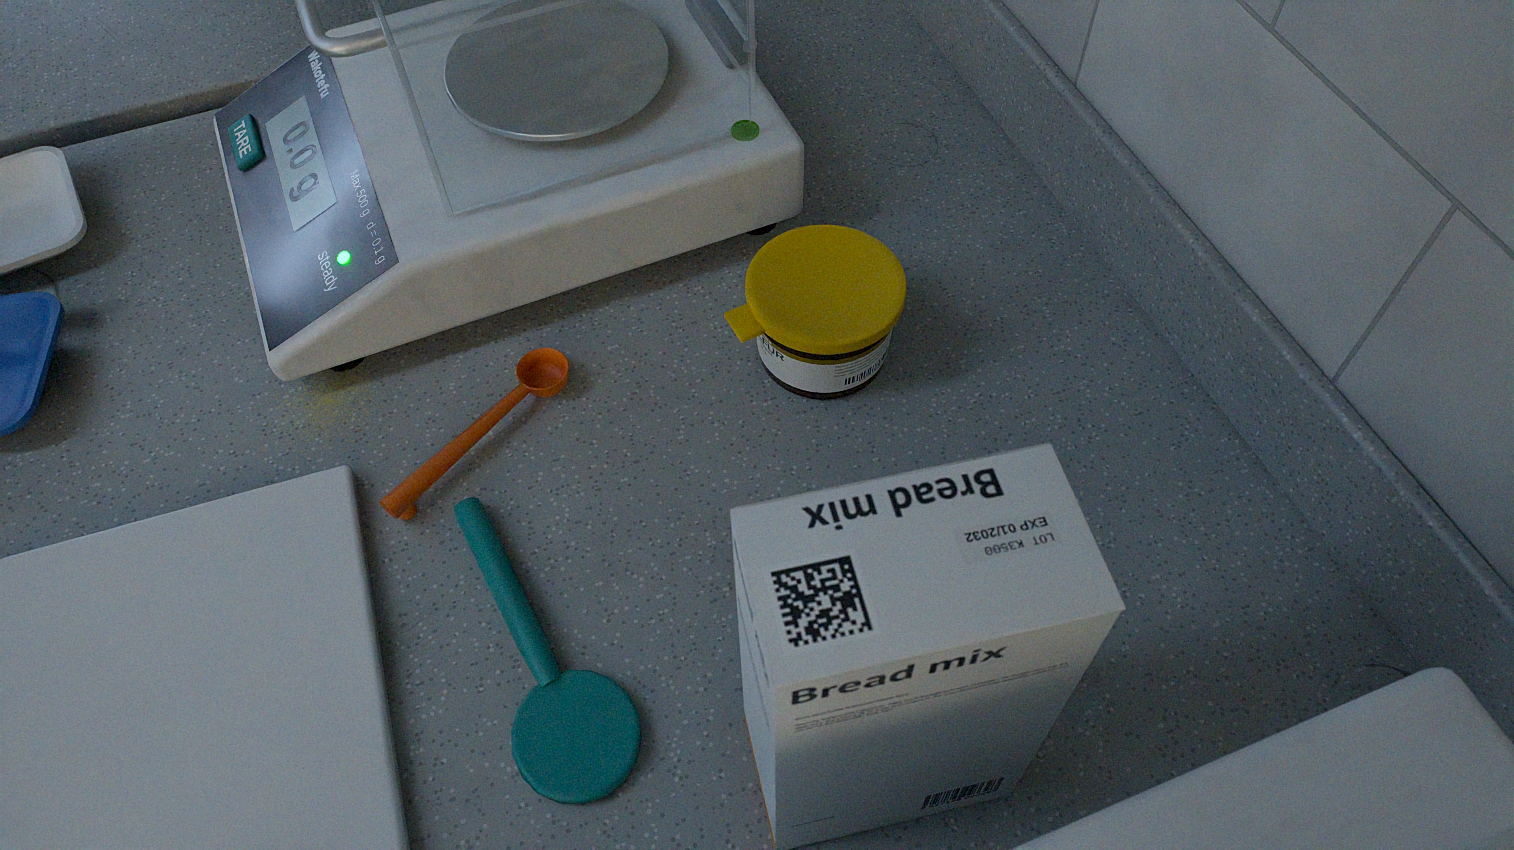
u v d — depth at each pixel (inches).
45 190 23.67
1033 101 22.84
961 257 22.40
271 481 19.61
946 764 14.12
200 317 21.81
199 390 20.78
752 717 14.80
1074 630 11.16
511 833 16.10
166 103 25.74
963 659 11.12
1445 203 14.47
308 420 20.35
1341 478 17.61
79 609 17.81
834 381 19.84
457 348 21.26
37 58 26.54
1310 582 18.17
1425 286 15.20
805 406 20.35
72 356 21.30
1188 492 19.18
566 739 16.58
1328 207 16.43
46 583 18.09
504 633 17.87
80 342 21.49
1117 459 19.59
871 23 26.80
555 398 20.55
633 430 20.11
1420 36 14.04
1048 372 20.71
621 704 16.87
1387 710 10.91
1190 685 17.20
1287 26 16.08
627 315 21.66
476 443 20.00
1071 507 11.59
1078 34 21.07
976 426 20.04
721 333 21.37
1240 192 18.15
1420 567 16.59
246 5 27.61
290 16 27.33
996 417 20.14
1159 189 20.09
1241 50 17.11
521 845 16.00
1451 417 15.49
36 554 18.40
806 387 20.08
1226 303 18.96
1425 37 13.98
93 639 17.51
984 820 16.09
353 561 18.23
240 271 22.49
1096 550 11.30
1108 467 19.50
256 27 27.10
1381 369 16.45
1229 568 18.34
